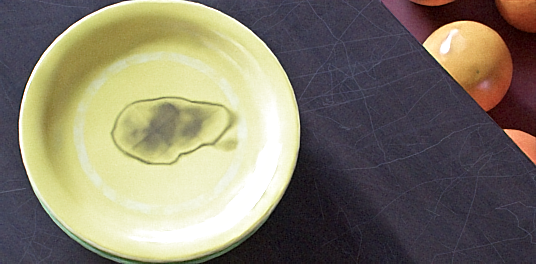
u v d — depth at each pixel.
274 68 0.647
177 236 0.615
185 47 0.656
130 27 0.649
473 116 0.708
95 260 0.650
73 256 0.649
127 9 0.647
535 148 0.937
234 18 0.708
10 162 0.662
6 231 0.649
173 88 0.647
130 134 0.635
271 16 0.712
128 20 0.647
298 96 0.697
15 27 0.689
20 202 0.655
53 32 0.691
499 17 1.051
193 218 0.624
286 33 0.710
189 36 0.655
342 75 0.705
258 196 0.624
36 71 0.629
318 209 0.676
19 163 0.662
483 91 0.957
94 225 0.607
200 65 0.654
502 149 0.703
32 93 0.625
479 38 0.957
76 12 0.697
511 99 1.027
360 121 0.697
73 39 0.638
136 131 0.636
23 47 0.685
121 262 0.622
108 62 0.647
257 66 0.649
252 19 0.710
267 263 0.662
